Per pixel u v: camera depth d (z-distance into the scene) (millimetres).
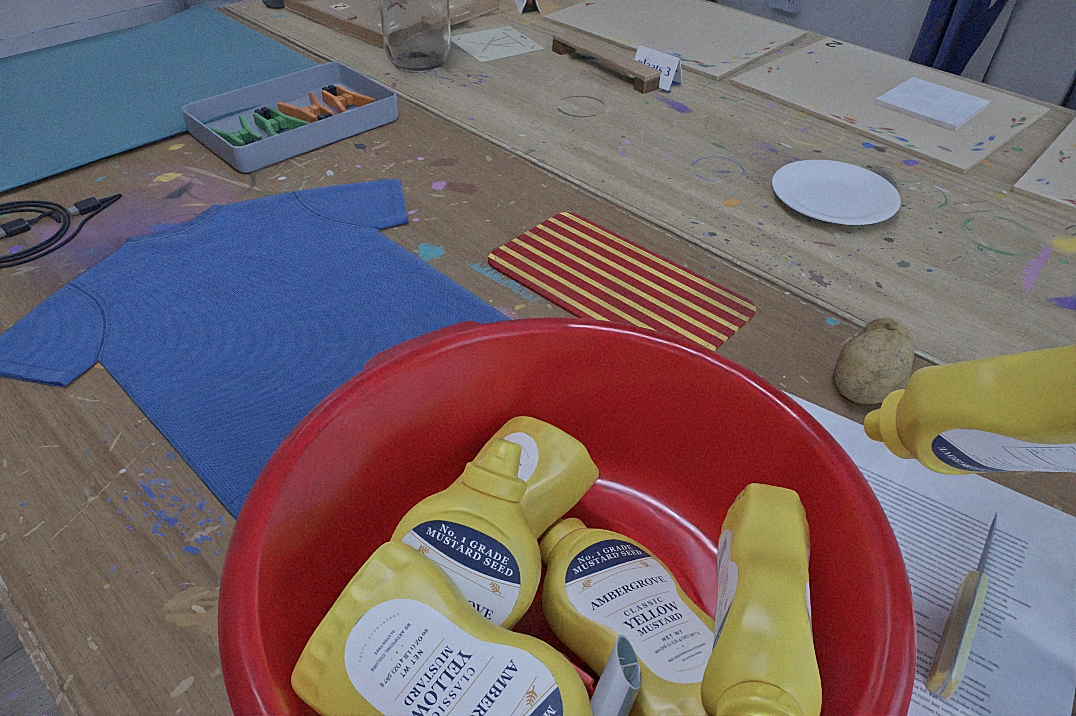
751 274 868
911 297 841
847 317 815
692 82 1261
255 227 910
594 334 577
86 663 520
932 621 555
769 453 536
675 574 575
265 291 819
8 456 652
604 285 840
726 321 798
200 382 716
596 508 621
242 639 388
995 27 2512
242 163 998
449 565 448
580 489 544
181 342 757
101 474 640
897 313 820
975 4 2500
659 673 452
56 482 632
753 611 377
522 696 382
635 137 1112
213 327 774
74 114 1112
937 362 765
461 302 811
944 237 932
